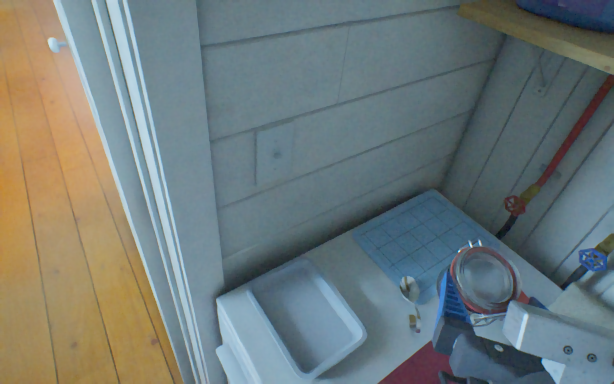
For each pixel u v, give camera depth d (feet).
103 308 5.354
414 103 2.588
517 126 2.906
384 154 2.751
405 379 2.085
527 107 2.798
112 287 5.612
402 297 2.482
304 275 2.534
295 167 2.240
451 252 2.798
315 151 2.262
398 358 2.173
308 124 2.087
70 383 4.612
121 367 4.785
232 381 2.284
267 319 2.195
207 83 1.576
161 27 1.281
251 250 2.477
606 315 2.087
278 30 1.626
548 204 2.894
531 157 2.898
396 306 2.428
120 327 5.168
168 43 1.326
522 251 3.207
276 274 2.459
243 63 1.621
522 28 1.833
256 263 2.604
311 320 2.292
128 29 1.276
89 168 7.549
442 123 2.996
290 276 2.519
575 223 2.771
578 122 2.493
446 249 2.816
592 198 2.624
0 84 9.661
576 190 2.693
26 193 6.901
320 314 2.327
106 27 1.443
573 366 0.774
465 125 3.264
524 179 2.993
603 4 1.765
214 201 1.923
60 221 6.474
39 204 6.726
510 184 3.108
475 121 3.198
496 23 1.929
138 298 5.513
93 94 1.804
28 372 4.675
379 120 2.462
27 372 4.675
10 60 10.667
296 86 1.874
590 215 2.670
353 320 2.250
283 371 2.065
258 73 1.696
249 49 1.598
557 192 2.809
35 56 10.990
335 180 2.573
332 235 3.015
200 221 1.948
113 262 5.940
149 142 1.586
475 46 2.617
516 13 1.989
